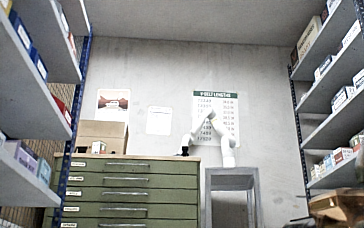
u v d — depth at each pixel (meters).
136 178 2.194
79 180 2.198
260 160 3.053
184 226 2.126
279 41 3.573
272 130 3.193
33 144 2.130
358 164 1.120
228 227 2.778
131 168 2.261
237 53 3.551
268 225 2.810
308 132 3.214
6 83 1.192
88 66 3.341
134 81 3.307
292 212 2.872
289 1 3.067
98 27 3.394
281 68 3.511
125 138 2.616
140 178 2.197
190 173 2.277
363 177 1.091
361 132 2.465
